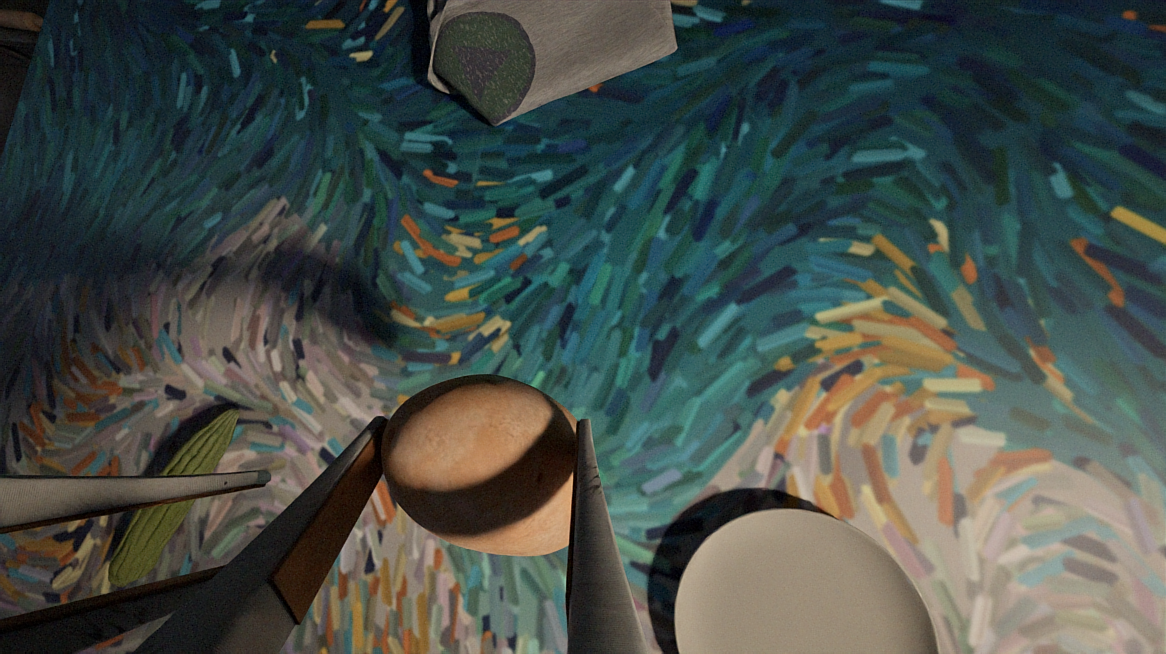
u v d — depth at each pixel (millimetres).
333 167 405
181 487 114
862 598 277
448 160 381
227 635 85
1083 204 282
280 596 98
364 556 356
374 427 142
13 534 435
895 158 308
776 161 324
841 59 323
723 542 294
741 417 309
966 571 273
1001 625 266
